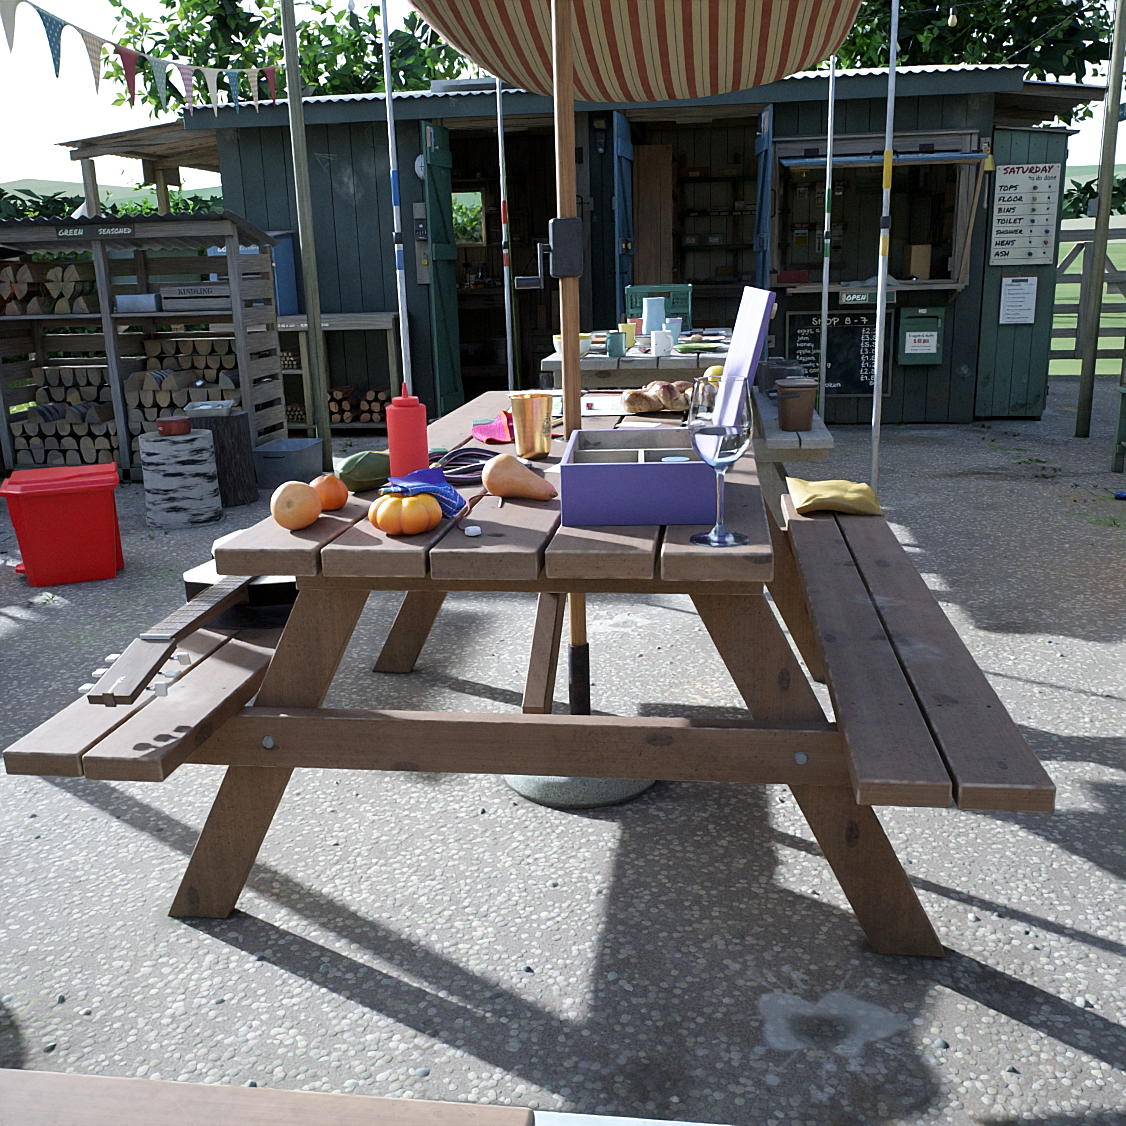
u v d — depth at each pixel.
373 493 1.767
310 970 1.780
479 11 3.913
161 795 2.393
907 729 1.558
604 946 1.821
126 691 1.596
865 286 6.861
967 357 7.150
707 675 2.995
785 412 4.227
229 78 5.009
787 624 2.899
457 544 1.428
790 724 1.679
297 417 7.536
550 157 9.582
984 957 1.765
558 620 1.932
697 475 1.479
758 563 1.350
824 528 2.721
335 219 7.448
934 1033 1.596
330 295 7.587
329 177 7.379
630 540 1.423
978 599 3.583
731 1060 1.554
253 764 1.794
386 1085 1.525
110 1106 0.424
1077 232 9.593
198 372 6.080
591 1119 0.438
